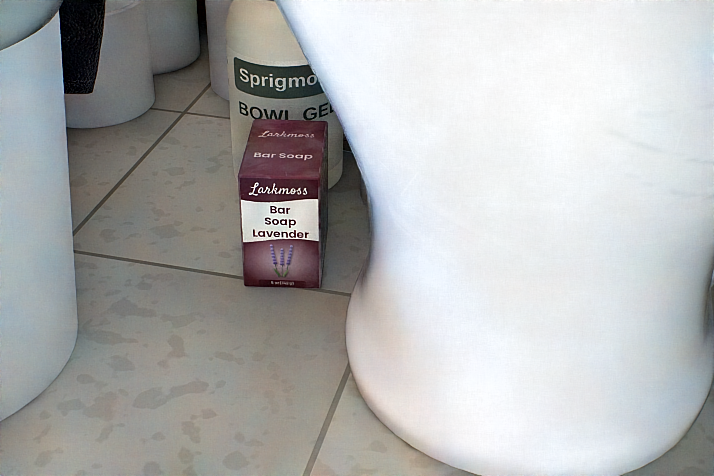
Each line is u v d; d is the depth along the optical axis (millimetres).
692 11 299
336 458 542
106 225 738
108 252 708
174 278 682
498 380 512
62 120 539
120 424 562
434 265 485
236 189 785
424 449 544
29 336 549
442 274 486
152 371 601
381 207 498
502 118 357
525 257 442
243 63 714
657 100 336
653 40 310
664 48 313
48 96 507
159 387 589
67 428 559
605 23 305
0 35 436
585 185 385
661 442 538
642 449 531
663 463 543
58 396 581
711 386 583
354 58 375
